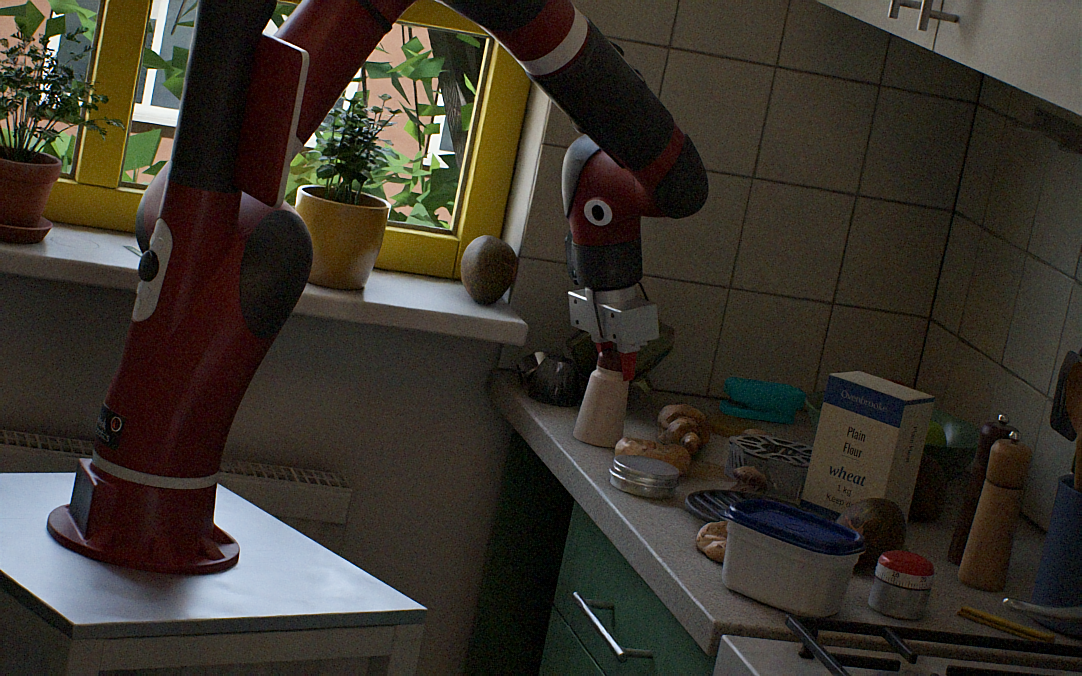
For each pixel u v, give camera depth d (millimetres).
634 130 3331
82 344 3762
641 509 3340
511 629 3963
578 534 3510
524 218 3865
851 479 3442
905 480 3446
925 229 3993
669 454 3502
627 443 3511
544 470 3918
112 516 3078
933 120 3957
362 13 3287
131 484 3069
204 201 3034
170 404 3050
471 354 3890
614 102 3299
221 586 3052
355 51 3291
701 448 3687
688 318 3942
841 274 3980
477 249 3833
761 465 3638
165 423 3053
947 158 3975
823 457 3464
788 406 3910
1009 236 3814
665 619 3173
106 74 3775
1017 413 3722
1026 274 3751
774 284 3960
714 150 3893
